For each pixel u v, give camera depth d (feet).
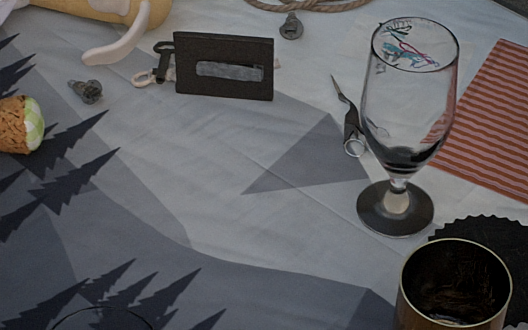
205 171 3.203
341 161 3.234
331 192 3.147
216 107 3.393
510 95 3.437
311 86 3.463
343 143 3.277
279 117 3.363
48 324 2.814
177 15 3.714
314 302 2.873
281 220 3.072
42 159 3.234
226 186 3.162
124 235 3.030
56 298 2.874
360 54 3.571
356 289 2.903
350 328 2.814
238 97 3.414
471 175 3.191
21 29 3.666
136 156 3.244
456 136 3.304
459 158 3.239
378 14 3.724
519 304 2.858
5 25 3.683
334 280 2.924
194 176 3.189
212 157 3.243
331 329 2.812
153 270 2.945
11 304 2.857
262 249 2.999
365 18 3.704
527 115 3.373
